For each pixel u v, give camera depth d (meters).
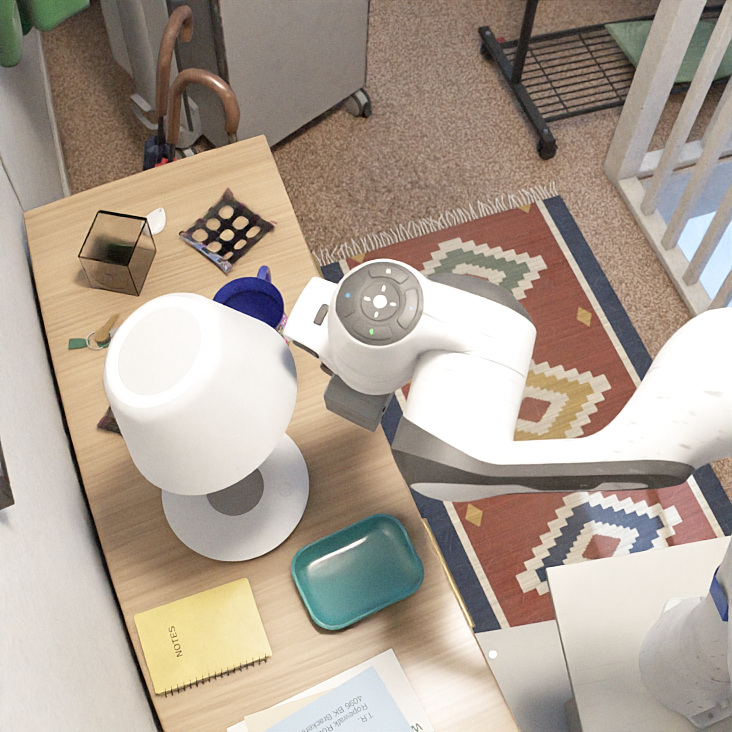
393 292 0.710
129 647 1.049
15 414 0.859
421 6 2.602
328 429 1.175
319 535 1.117
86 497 1.130
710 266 4.024
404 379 0.841
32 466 0.866
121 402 0.774
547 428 2.133
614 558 1.333
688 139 2.613
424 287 0.719
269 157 1.321
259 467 1.115
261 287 1.117
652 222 2.419
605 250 2.381
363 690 1.043
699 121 2.654
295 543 1.105
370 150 2.342
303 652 1.055
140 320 0.808
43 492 0.879
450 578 1.218
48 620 0.720
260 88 1.970
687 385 0.675
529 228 2.348
